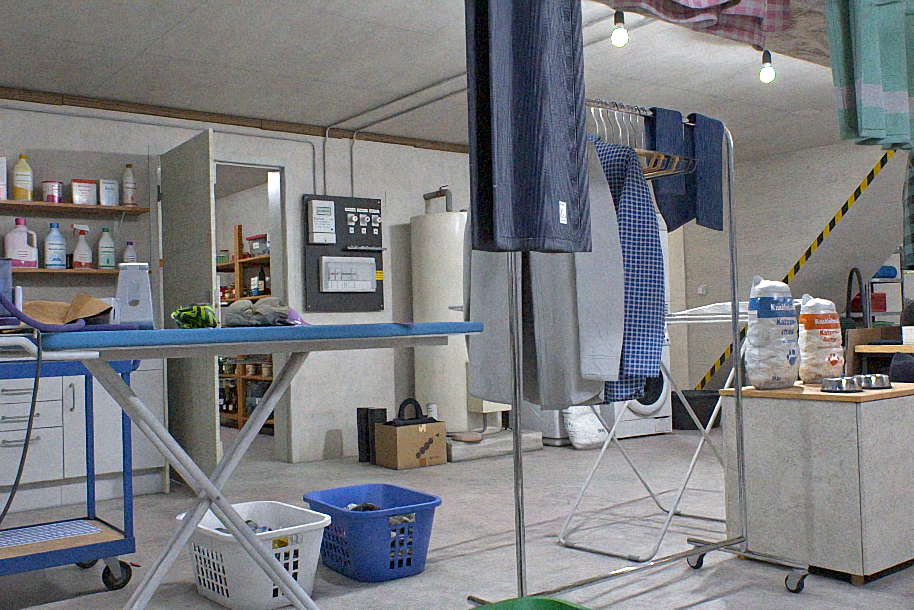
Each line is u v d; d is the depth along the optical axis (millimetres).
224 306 8767
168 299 5403
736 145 7327
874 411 2937
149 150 5477
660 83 5331
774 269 7826
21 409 4570
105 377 1862
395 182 6582
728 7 1831
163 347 1841
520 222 1489
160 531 4037
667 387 6854
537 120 1481
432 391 6193
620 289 2276
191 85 5070
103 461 4806
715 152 2938
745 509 3012
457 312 6151
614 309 2265
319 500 3297
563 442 6406
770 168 7848
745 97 5734
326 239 6074
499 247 1436
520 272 2484
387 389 6472
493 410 6052
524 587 2402
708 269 8378
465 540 3696
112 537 3170
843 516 2938
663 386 6847
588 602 2830
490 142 1507
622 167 2414
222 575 2869
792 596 2829
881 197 7377
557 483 4942
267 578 2828
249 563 2795
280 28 4160
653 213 2391
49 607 2949
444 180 6859
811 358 3437
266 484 5193
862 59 2117
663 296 2379
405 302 6596
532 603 2042
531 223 1480
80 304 1803
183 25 4080
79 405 4742
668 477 5024
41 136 5110
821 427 2996
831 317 3492
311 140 6170
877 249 8007
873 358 5030
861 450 2889
